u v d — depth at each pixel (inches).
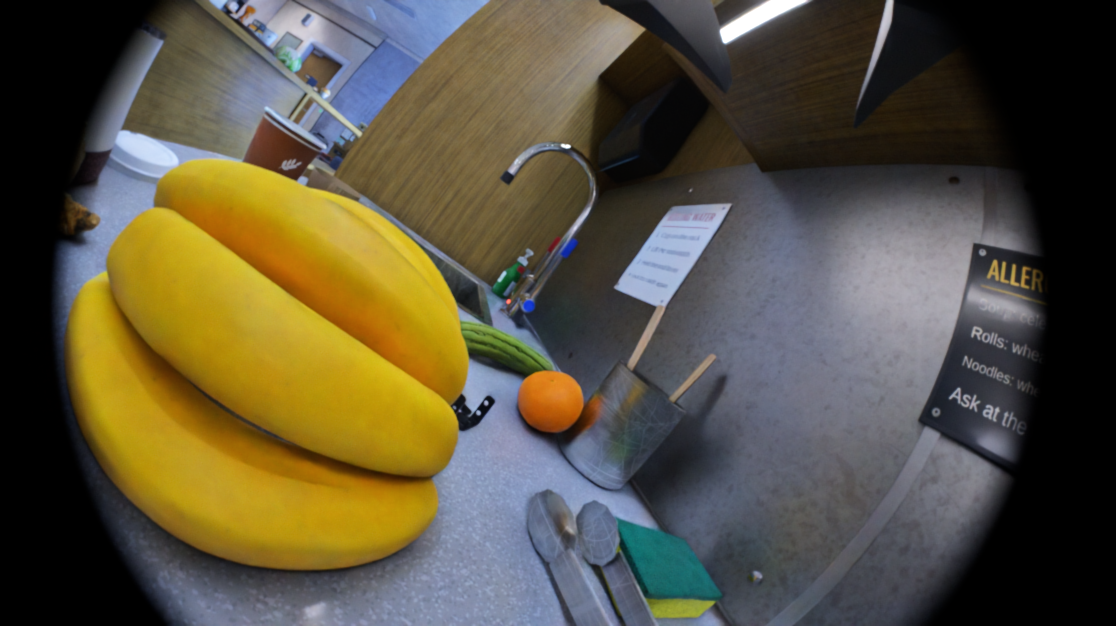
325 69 146.53
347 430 2.36
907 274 6.11
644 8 3.52
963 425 3.05
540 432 10.63
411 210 33.47
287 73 40.23
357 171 30.57
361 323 3.39
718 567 6.63
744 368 10.39
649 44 24.50
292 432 2.00
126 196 3.02
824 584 4.01
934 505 2.90
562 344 23.89
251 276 2.03
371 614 2.24
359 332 3.48
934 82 3.67
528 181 36.10
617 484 9.54
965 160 4.28
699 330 13.48
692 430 10.76
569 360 21.63
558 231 38.56
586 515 6.46
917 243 6.00
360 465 2.54
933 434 3.74
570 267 32.41
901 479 3.98
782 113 10.54
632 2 3.48
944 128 4.40
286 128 7.63
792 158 12.36
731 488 8.09
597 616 3.42
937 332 4.66
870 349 6.50
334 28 134.33
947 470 3.02
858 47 5.22
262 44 29.81
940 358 4.35
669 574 5.05
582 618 3.53
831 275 8.87
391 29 136.20
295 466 2.27
